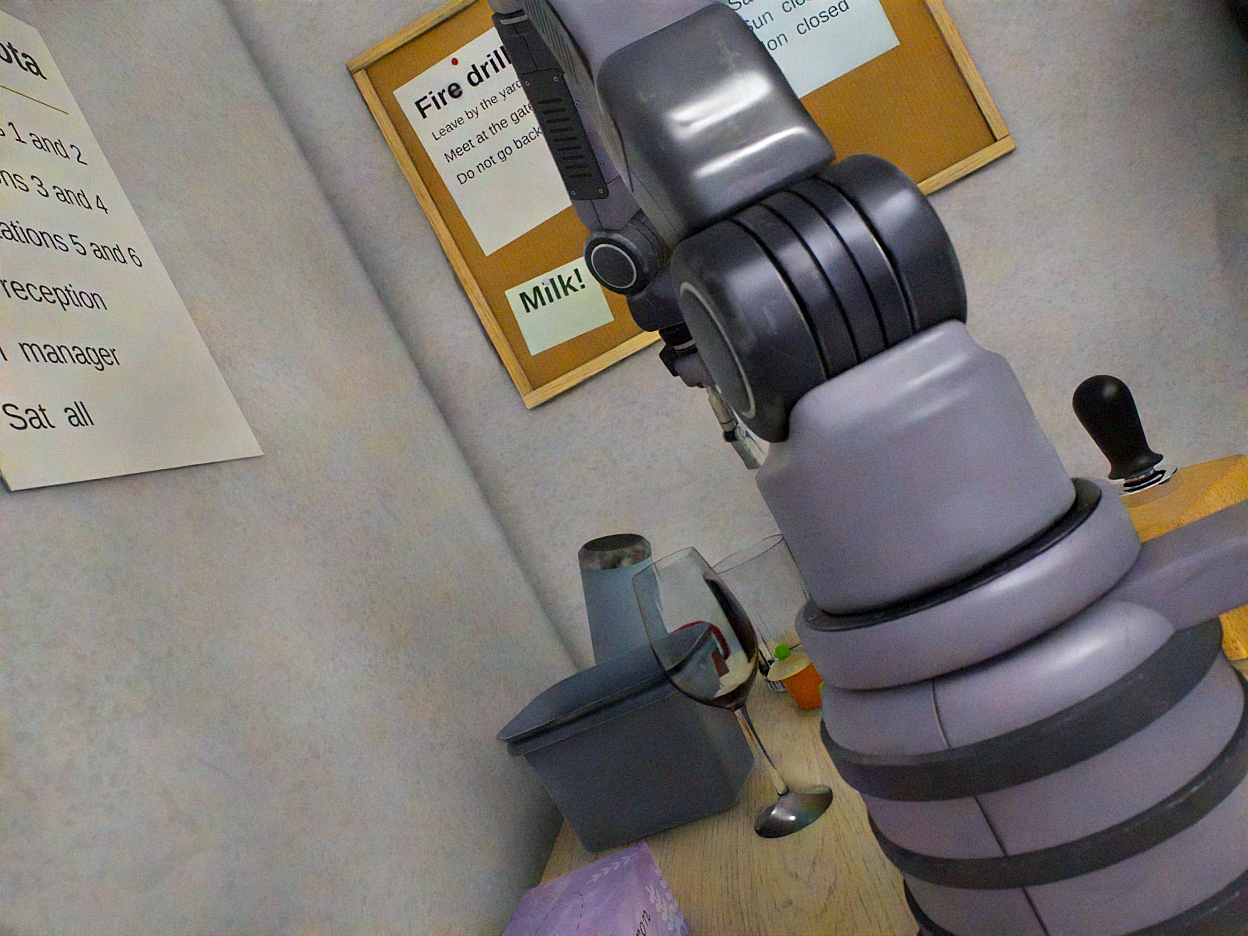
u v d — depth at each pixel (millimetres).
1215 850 338
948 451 355
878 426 359
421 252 1399
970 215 1320
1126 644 340
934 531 356
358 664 829
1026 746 334
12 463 561
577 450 1398
